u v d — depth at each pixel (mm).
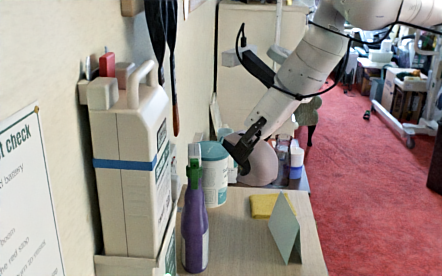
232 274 838
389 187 2875
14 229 334
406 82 3716
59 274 424
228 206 1072
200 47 1625
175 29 749
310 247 923
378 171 3096
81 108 468
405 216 2544
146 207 503
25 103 346
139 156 474
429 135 3531
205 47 1818
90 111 455
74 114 449
